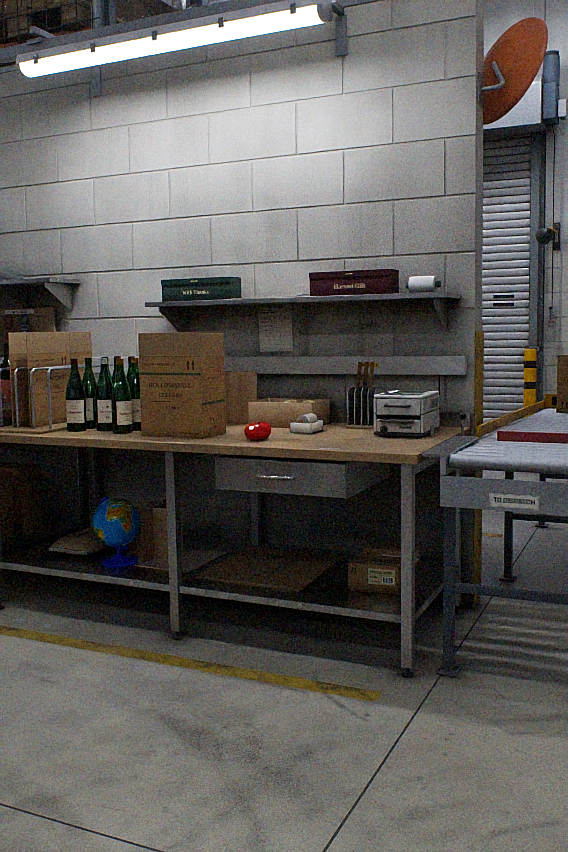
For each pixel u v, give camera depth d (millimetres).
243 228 3913
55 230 4373
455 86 3437
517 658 3094
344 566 3558
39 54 3735
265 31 3312
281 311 3872
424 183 3534
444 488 2818
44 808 2165
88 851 1981
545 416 4514
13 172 4451
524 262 8075
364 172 3639
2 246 4535
